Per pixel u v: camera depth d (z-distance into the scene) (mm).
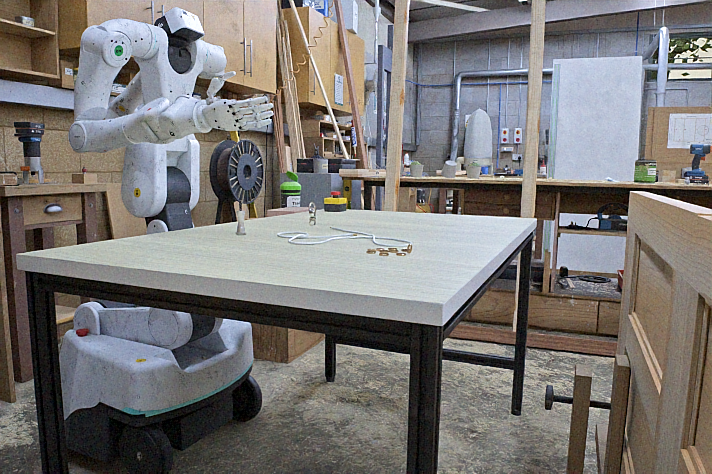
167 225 1666
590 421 2013
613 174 4729
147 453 1534
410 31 8004
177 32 1587
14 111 2583
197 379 1624
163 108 1336
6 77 2530
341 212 2133
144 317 1691
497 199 3214
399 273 912
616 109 4749
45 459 1103
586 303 3046
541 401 2192
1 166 2540
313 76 4877
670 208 962
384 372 2492
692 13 7367
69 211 2473
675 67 7380
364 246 1219
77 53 2763
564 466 1701
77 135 1485
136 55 1532
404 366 2575
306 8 4723
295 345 2642
